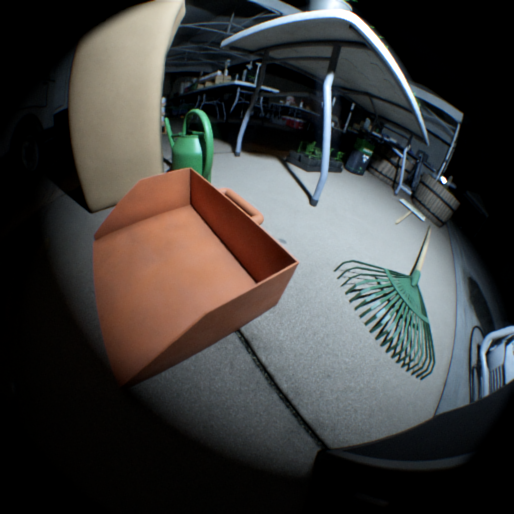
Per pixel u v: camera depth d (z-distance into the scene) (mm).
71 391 144
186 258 388
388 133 3440
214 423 197
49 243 326
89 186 372
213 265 389
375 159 1569
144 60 166
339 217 654
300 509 83
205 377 244
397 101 472
